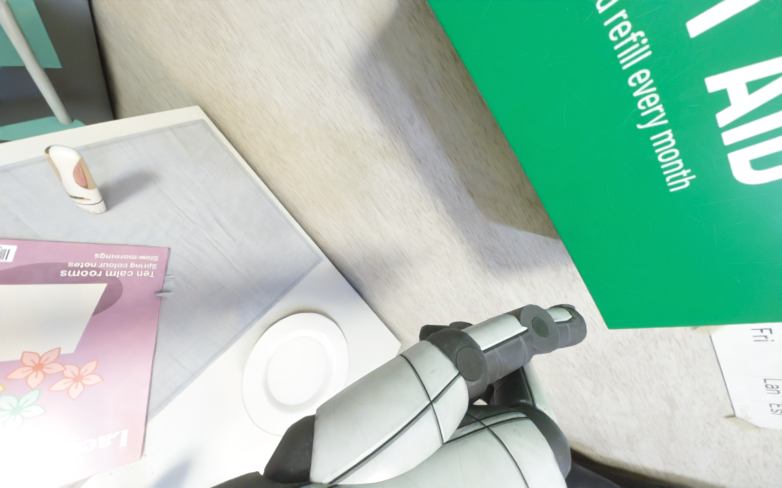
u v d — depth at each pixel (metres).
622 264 0.158
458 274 0.398
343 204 0.437
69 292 0.284
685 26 0.093
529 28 0.117
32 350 0.253
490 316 0.418
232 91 0.409
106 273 0.310
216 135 0.469
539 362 0.424
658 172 0.123
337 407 0.079
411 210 0.370
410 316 0.542
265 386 0.390
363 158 0.358
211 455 0.330
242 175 0.480
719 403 0.300
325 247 0.550
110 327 0.299
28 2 0.348
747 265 0.125
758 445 0.304
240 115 0.434
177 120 0.431
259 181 0.502
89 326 0.287
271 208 0.500
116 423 0.278
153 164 0.387
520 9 0.114
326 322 0.487
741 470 0.341
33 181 0.293
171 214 0.383
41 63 0.415
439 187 0.325
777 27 0.082
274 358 0.416
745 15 0.084
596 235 0.156
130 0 0.400
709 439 0.339
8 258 0.259
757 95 0.093
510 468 0.069
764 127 0.096
